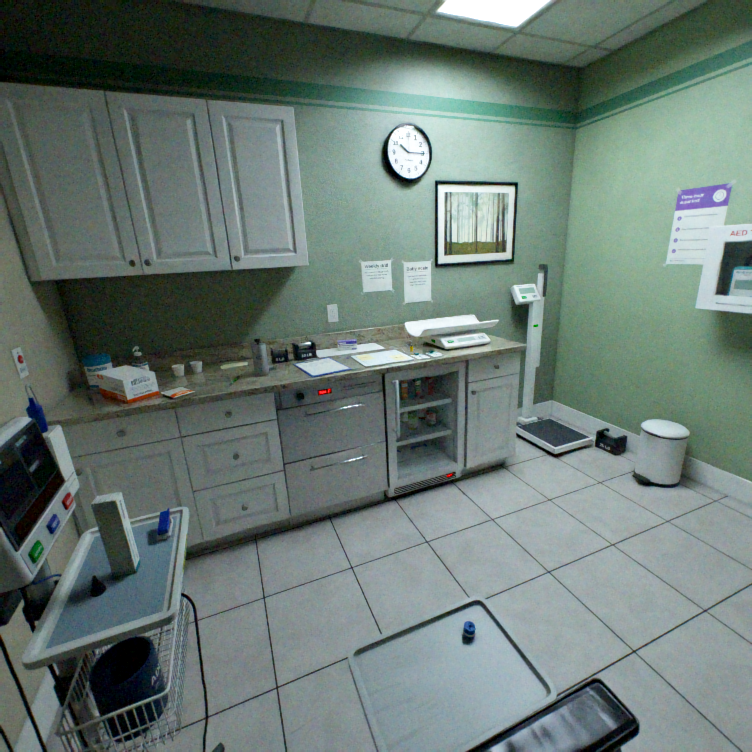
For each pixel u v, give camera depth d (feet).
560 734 2.309
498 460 9.200
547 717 2.396
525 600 5.668
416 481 8.071
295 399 6.602
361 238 8.337
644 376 9.008
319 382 6.558
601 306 9.758
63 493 2.495
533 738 2.300
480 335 8.294
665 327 8.412
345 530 7.297
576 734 2.307
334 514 7.765
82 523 5.885
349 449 7.260
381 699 2.654
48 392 5.690
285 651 5.102
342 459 7.243
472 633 3.023
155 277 7.098
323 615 5.588
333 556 6.678
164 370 7.447
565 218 10.231
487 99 8.608
